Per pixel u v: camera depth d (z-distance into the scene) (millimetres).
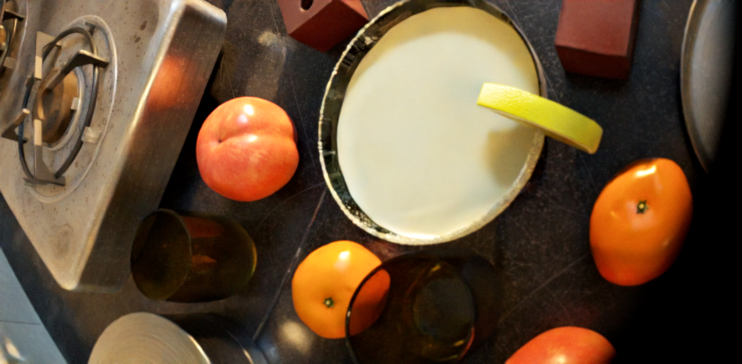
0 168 638
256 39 488
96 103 496
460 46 193
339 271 277
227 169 355
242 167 351
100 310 507
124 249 447
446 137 183
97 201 433
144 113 442
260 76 466
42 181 473
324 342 300
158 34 455
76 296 551
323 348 298
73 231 445
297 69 434
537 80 158
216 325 356
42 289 617
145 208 455
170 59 450
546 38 264
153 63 447
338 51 406
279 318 339
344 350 284
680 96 171
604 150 205
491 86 154
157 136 452
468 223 159
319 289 279
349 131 223
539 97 133
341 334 266
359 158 213
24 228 524
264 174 350
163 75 448
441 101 191
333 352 290
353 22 387
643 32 205
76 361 499
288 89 433
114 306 492
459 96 185
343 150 221
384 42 226
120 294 493
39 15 713
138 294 472
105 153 451
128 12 512
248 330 355
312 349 304
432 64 201
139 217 452
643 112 191
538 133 139
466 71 187
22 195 557
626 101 203
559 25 219
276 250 373
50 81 514
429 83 199
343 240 331
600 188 198
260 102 383
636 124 192
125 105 455
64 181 487
